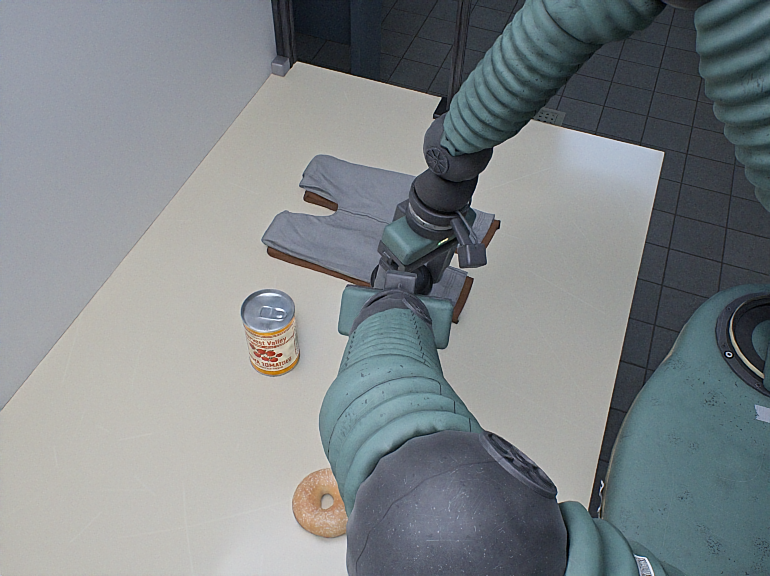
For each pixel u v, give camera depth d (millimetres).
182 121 1243
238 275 1181
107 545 912
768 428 672
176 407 1032
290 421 1023
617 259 1223
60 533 920
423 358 452
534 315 1147
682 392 695
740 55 515
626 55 2868
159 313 1131
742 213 2350
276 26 1457
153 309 1135
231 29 1309
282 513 942
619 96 2708
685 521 616
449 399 370
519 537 284
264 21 1418
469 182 804
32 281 1004
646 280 2171
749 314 748
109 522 930
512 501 289
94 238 1107
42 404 1030
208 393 1047
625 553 316
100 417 1020
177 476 969
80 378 1057
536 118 2613
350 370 404
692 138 2571
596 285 1187
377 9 2196
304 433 1012
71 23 934
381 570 290
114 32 1015
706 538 607
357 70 2212
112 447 992
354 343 504
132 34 1053
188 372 1067
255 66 1436
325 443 399
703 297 2137
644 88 2741
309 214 1269
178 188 1294
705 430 669
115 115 1069
